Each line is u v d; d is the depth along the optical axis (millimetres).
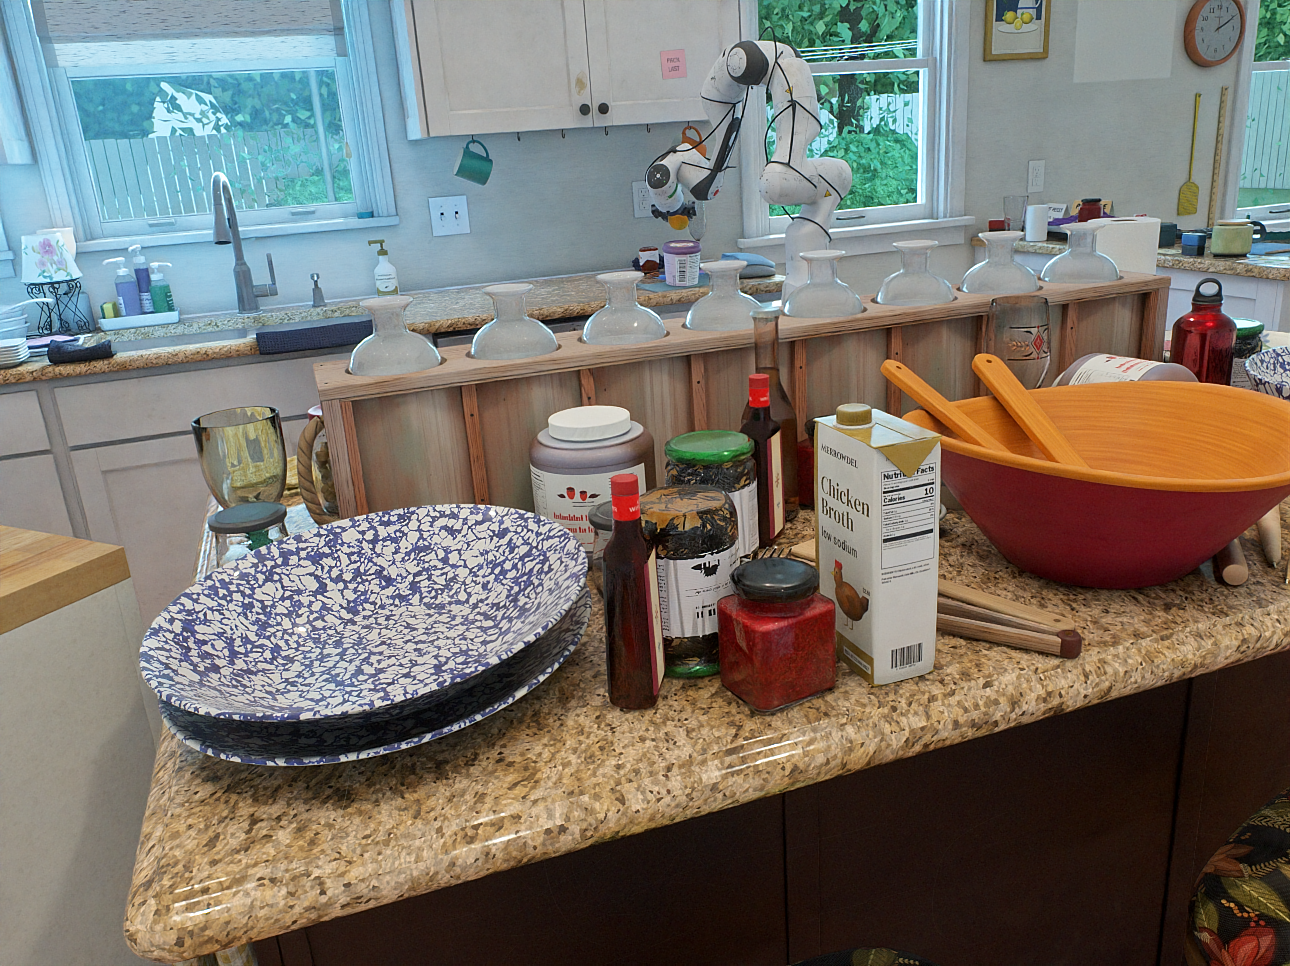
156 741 1205
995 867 1167
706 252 3546
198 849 645
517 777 697
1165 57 3951
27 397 2413
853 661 799
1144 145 4032
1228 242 2903
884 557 745
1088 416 1085
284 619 881
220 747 683
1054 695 779
